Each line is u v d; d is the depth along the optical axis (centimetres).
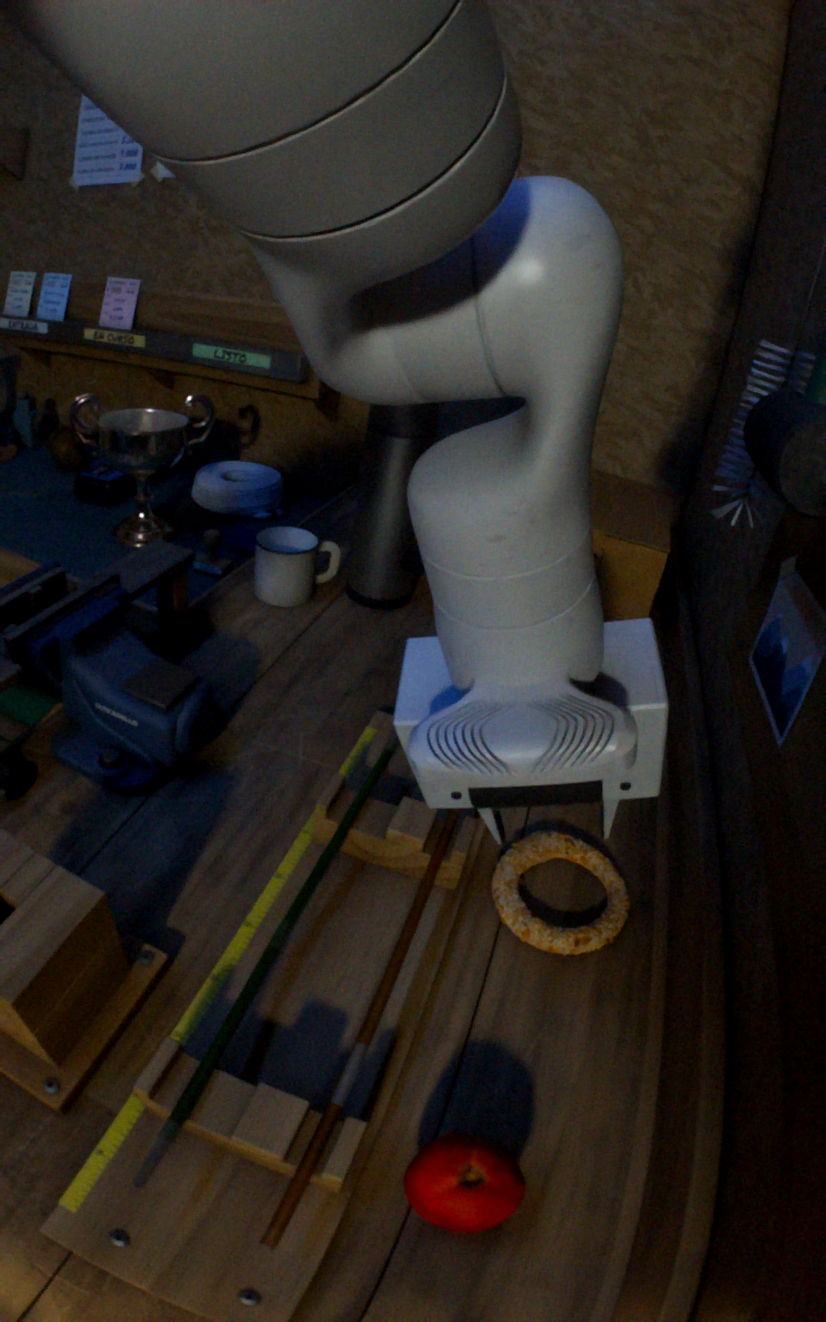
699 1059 29.8
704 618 76.8
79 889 30.4
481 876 49.7
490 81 10.0
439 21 8.0
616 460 114.0
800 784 32.9
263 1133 24.1
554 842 52.3
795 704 37.2
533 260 16.4
